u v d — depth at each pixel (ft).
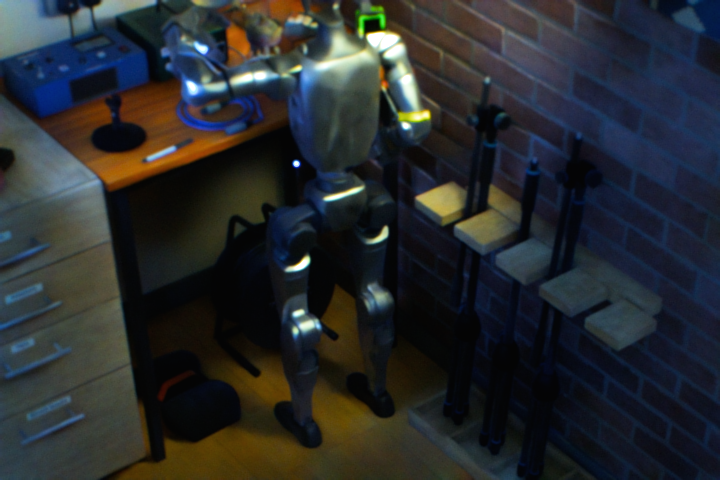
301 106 10.563
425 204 11.600
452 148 12.047
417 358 13.766
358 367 13.635
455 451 12.631
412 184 12.775
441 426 12.980
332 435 12.925
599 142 10.578
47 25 11.594
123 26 11.607
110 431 11.932
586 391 12.073
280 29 11.177
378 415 13.111
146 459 12.608
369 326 12.487
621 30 9.883
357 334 14.001
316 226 11.382
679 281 10.541
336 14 10.423
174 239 13.738
